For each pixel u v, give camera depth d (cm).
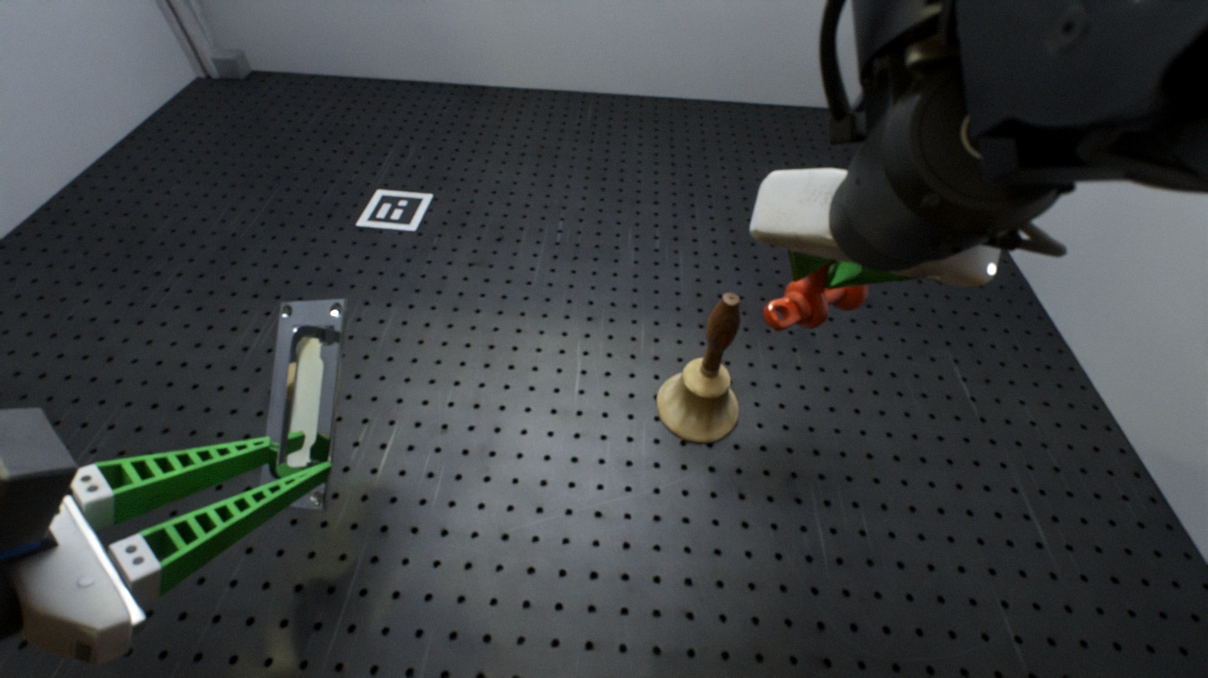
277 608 40.7
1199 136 10.2
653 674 38.9
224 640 39.2
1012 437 53.0
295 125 84.4
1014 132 13.2
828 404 54.6
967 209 16.5
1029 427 53.8
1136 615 42.8
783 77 91.4
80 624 23.6
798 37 86.4
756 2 83.0
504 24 87.4
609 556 44.1
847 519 46.9
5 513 21.1
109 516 29.2
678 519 46.3
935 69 17.7
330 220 70.0
